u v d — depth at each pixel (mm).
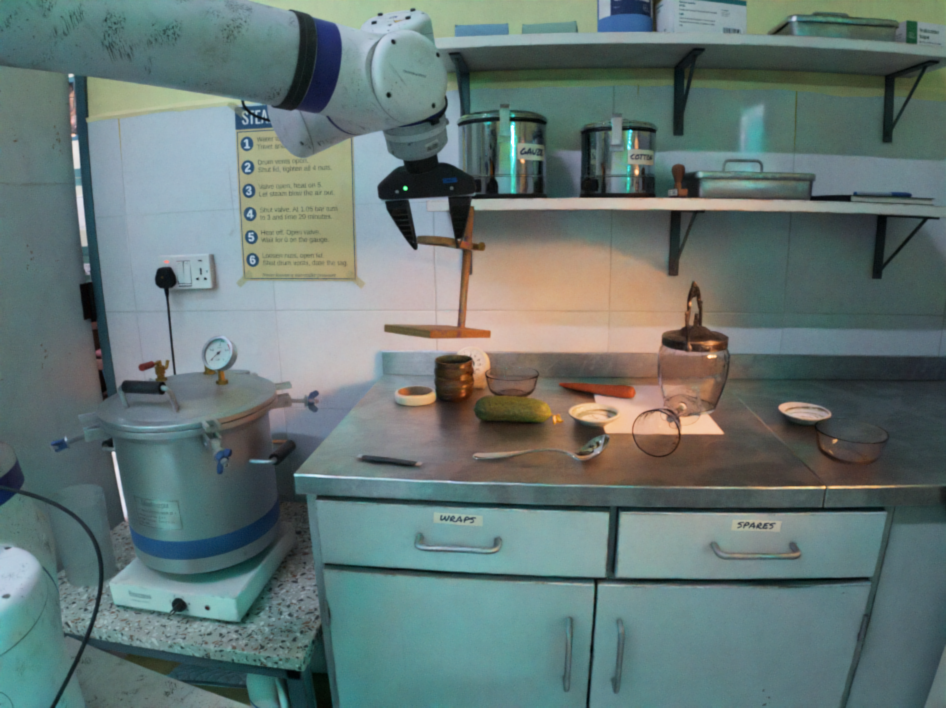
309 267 1443
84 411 1501
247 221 1434
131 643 1047
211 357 1150
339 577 957
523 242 1376
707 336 1122
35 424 1315
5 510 576
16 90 1211
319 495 958
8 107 1192
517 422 1130
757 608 889
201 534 1077
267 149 1389
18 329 1263
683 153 1292
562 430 1085
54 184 1368
